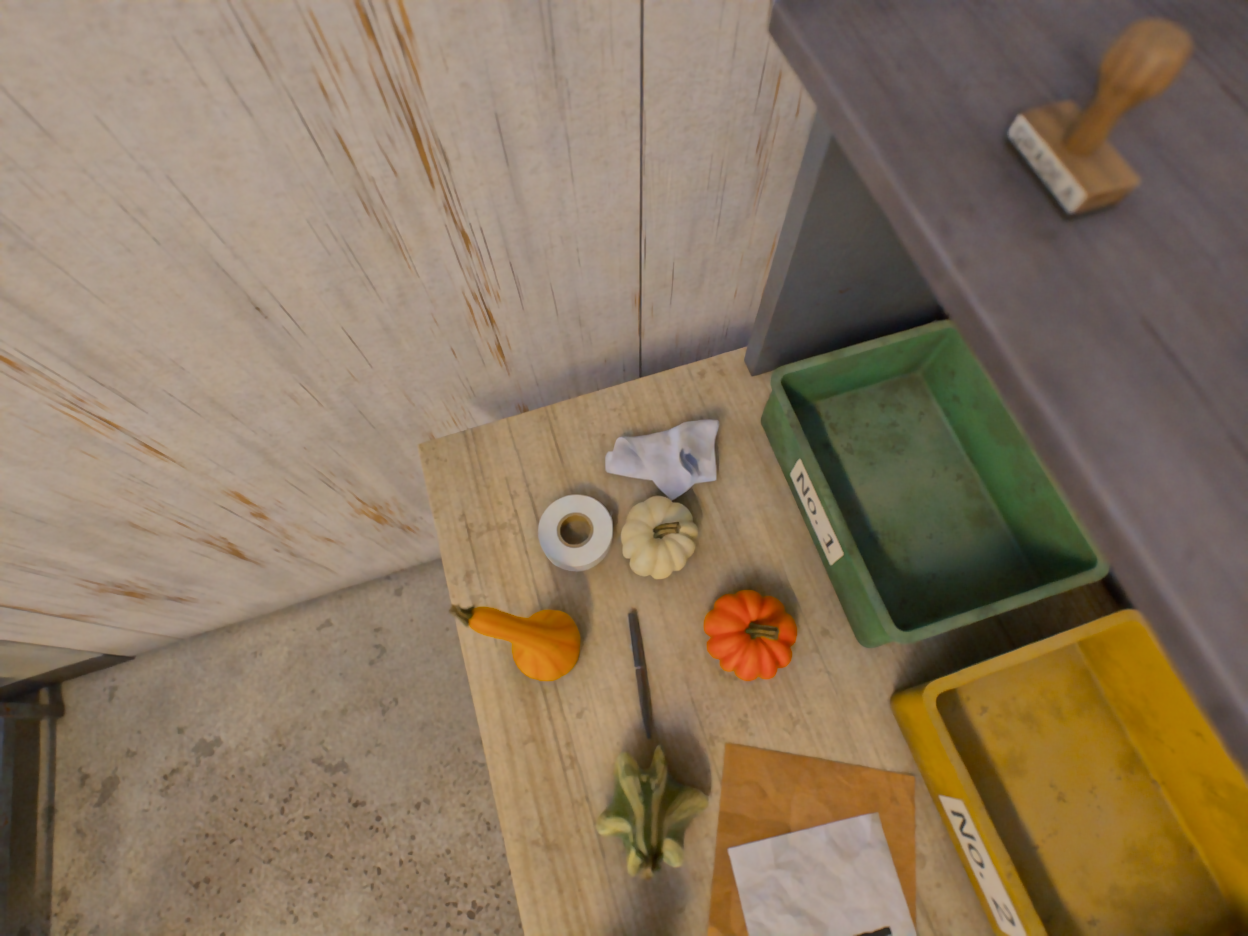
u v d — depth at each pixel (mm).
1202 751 597
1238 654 255
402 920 1359
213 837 1425
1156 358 308
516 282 806
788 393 788
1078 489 294
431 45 519
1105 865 632
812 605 740
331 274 698
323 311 743
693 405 844
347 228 651
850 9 414
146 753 1494
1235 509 278
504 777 674
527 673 666
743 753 678
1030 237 338
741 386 855
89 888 1390
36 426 760
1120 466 287
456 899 1373
